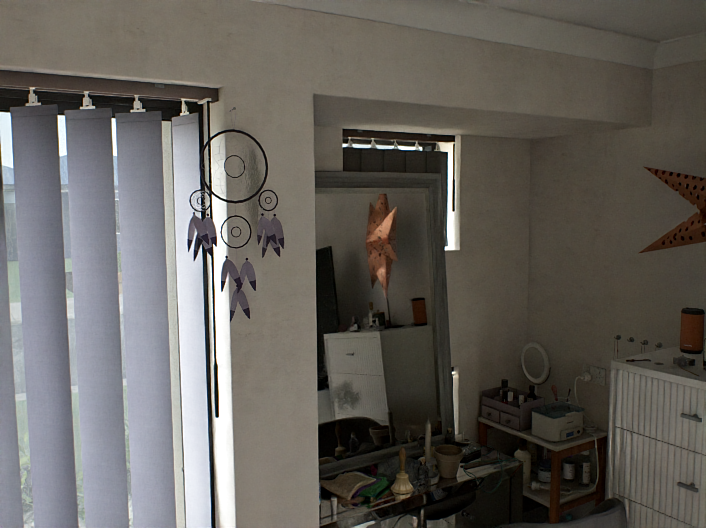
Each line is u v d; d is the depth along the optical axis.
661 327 2.555
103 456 1.576
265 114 1.676
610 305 2.748
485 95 2.071
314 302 1.795
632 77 2.459
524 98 2.164
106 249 1.520
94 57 1.447
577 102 2.304
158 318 1.597
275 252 1.720
